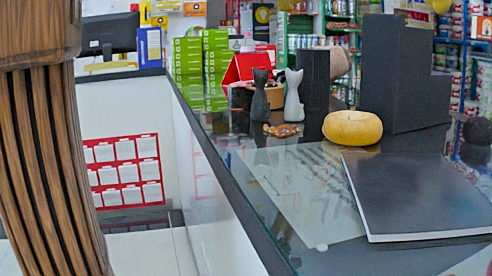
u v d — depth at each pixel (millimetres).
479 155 519
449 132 663
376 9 4647
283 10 706
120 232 2101
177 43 1619
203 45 1731
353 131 547
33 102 510
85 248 602
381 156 481
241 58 1195
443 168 424
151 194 2316
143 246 1962
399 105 607
